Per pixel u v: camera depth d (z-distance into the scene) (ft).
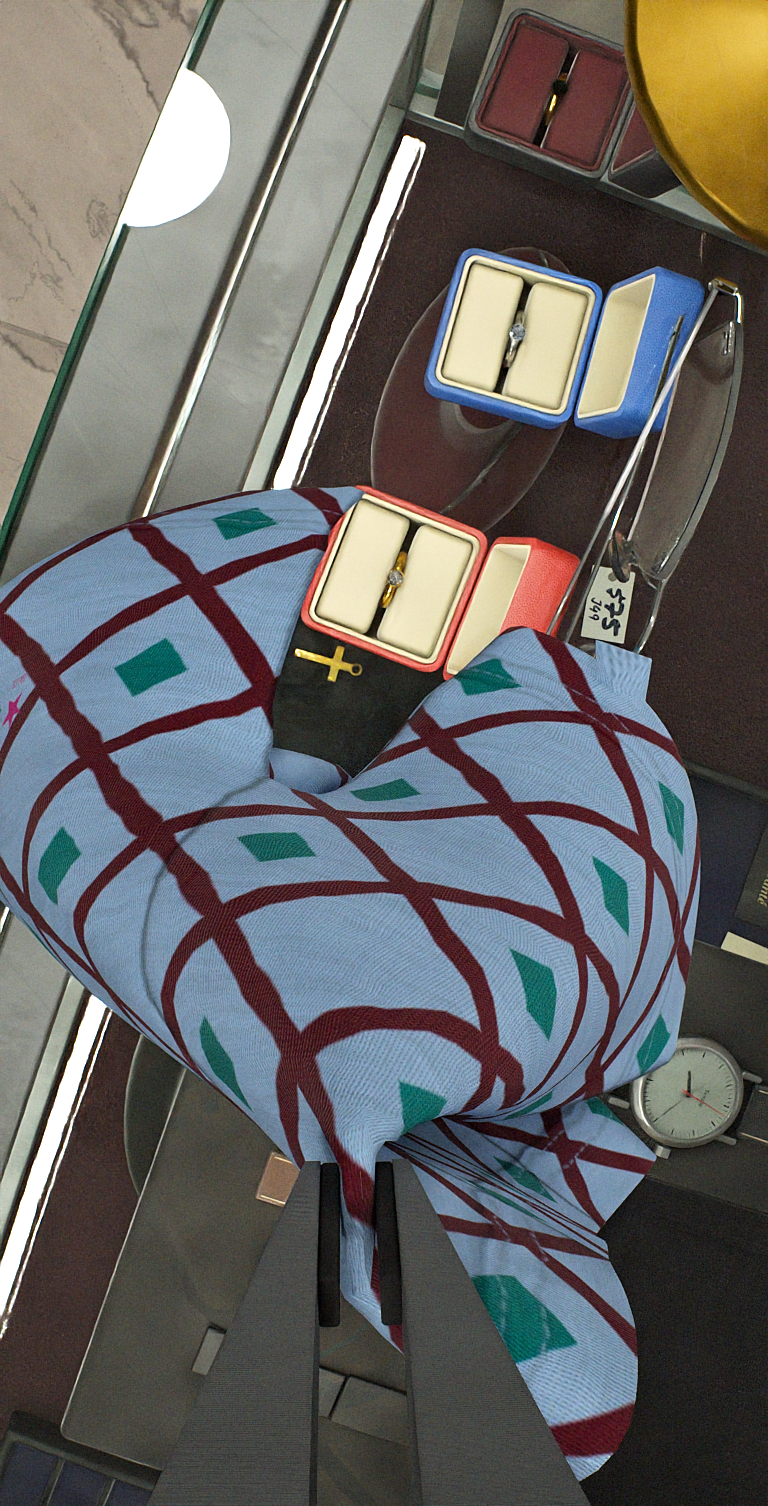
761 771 2.967
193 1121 1.994
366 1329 2.017
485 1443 0.416
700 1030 2.020
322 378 2.896
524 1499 0.386
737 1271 1.282
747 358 2.932
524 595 1.777
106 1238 2.948
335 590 1.937
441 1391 0.447
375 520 1.935
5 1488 2.882
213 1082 0.799
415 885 0.832
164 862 0.871
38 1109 2.885
